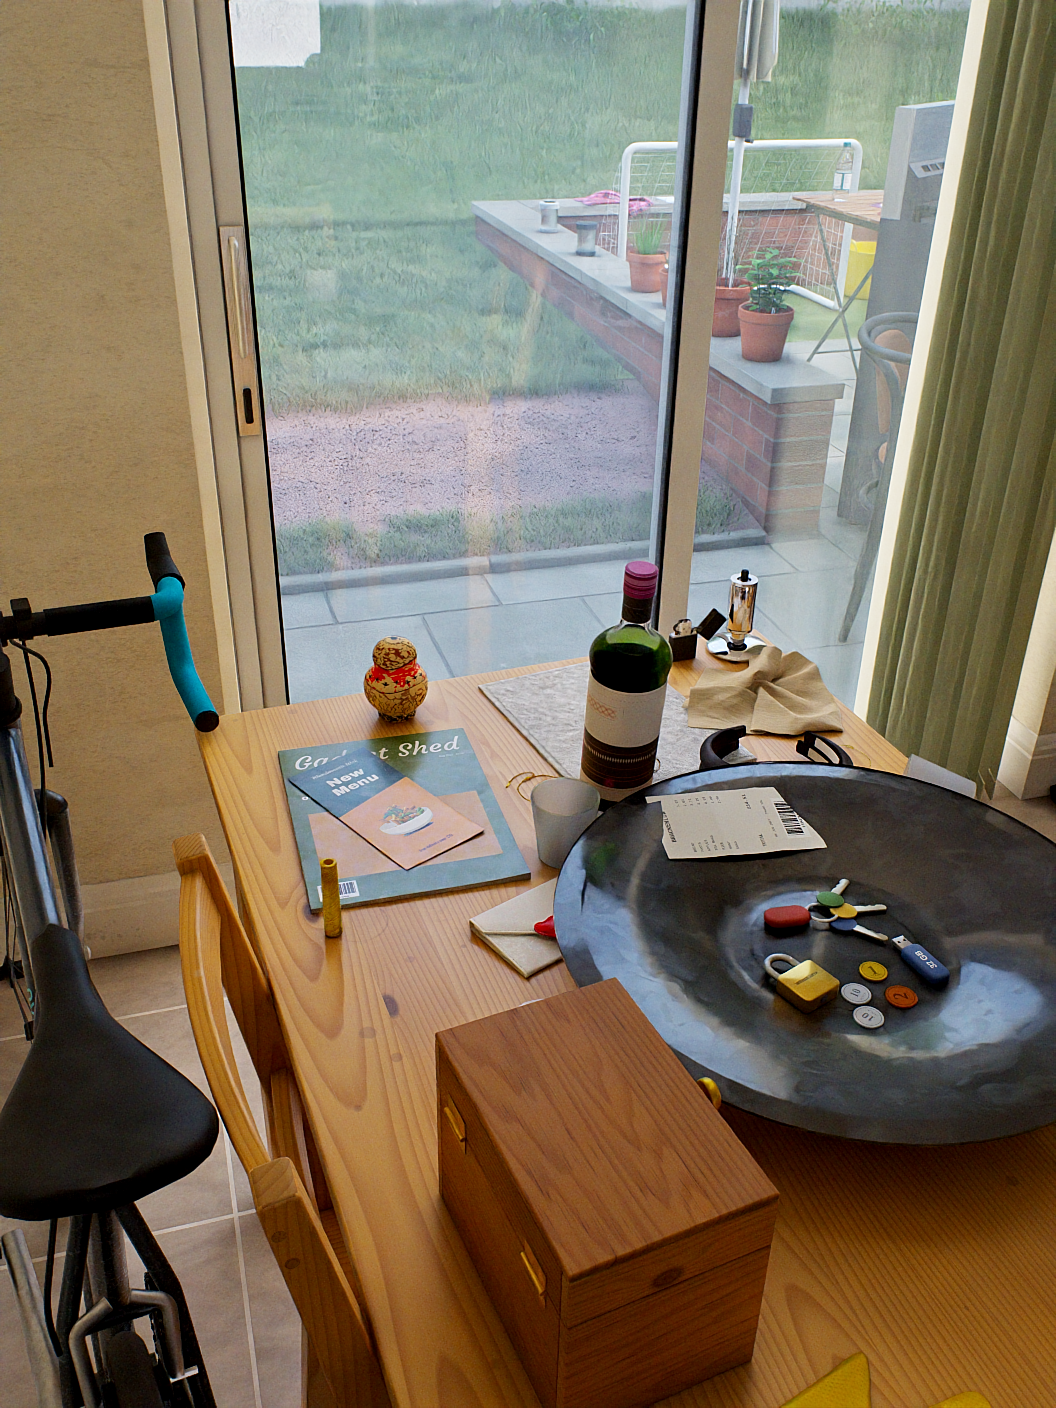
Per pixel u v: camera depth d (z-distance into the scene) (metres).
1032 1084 0.929
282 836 1.287
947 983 1.068
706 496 4.087
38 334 1.730
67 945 0.926
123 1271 1.071
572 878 1.124
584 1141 0.762
